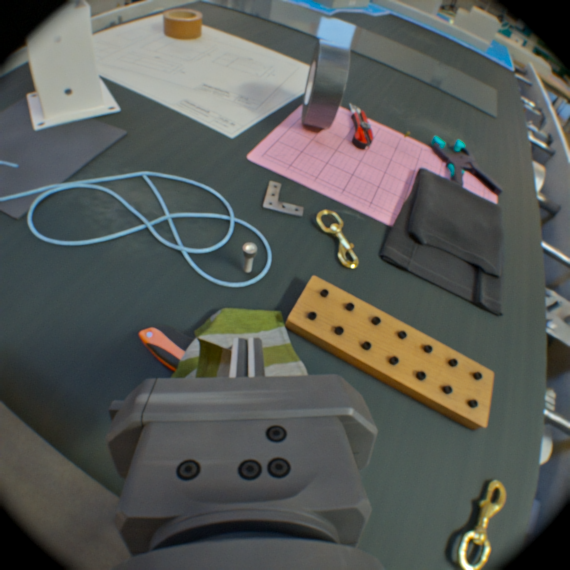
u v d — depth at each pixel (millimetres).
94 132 485
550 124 1044
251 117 585
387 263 445
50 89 446
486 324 419
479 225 505
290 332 360
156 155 482
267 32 871
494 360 390
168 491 93
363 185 527
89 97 496
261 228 438
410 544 263
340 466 105
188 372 291
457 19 1370
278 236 435
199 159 493
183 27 722
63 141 462
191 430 117
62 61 425
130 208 410
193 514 83
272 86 670
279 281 395
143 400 126
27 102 507
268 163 513
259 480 99
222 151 514
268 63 738
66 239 372
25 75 567
